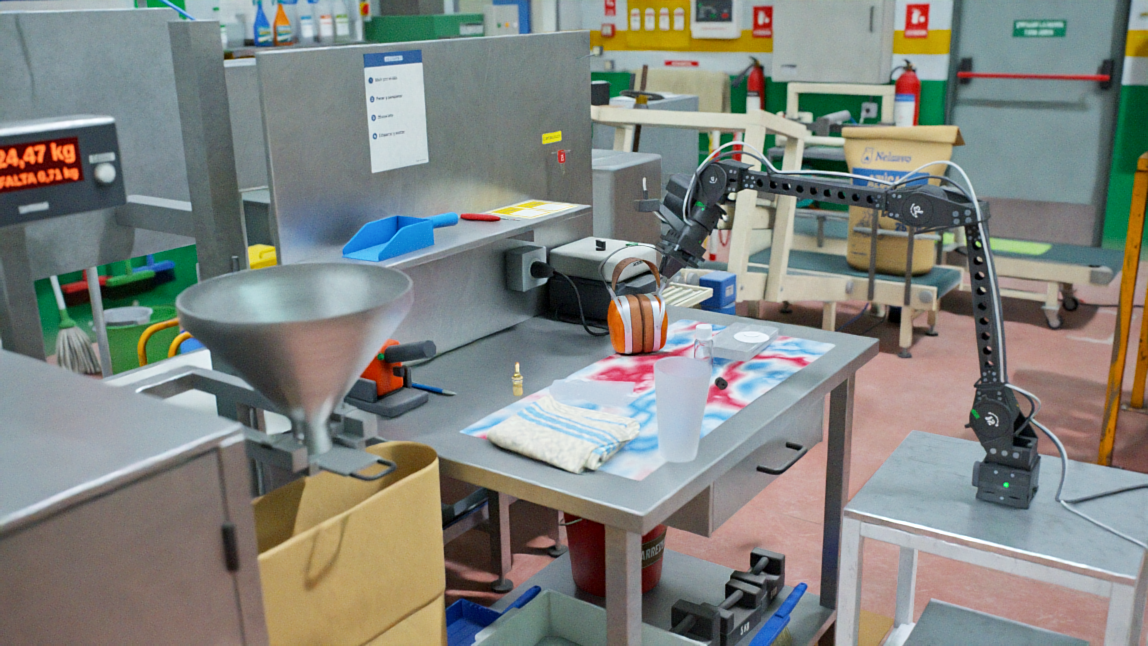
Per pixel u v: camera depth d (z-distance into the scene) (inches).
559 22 306.02
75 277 198.07
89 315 201.50
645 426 71.01
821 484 138.30
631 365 82.73
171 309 188.41
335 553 56.63
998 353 74.72
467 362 84.42
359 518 57.77
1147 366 157.69
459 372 82.20
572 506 61.96
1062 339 192.72
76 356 183.26
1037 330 198.06
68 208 56.83
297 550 54.43
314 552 55.39
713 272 139.15
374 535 59.02
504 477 64.54
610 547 62.12
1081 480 78.76
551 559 121.38
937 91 262.64
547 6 305.10
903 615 92.02
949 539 71.61
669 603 95.76
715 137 220.89
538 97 91.64
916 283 181.99
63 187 56.43
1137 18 234.42
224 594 41.82
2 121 71.98
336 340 51.06
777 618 88.71
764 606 93.76
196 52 69.64
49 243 75.93
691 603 88.01
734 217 144.18
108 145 58.15
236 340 50.14
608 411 73.69
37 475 37.18
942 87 261.73
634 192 113.82
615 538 61.73
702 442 68.39
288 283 60.70
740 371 80.88
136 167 80.58
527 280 91.12
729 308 137.16
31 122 56.08
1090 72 246.77
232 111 110.14
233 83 109.73
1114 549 69.05
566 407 72.33
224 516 41.24
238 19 218.44
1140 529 71.50
